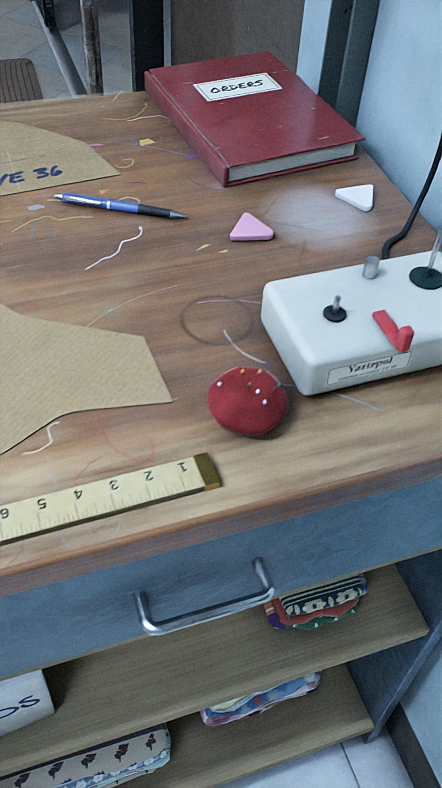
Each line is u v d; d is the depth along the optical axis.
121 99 0.912
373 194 0.795
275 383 0.558
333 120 0.849
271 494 0.527
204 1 1.355
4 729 0.791
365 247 0.730
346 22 0.873
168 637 0.886
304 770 1.200
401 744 1.204
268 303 0.607
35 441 0.549
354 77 0.868
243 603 0.571
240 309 0.659
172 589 0.590
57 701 0.829
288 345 0.583
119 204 0.744
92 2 1.099
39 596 0.529
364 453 0.556
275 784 1.184
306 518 0.576
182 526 0.506
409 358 0.587
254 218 0.743
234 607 0.569
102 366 0.602
